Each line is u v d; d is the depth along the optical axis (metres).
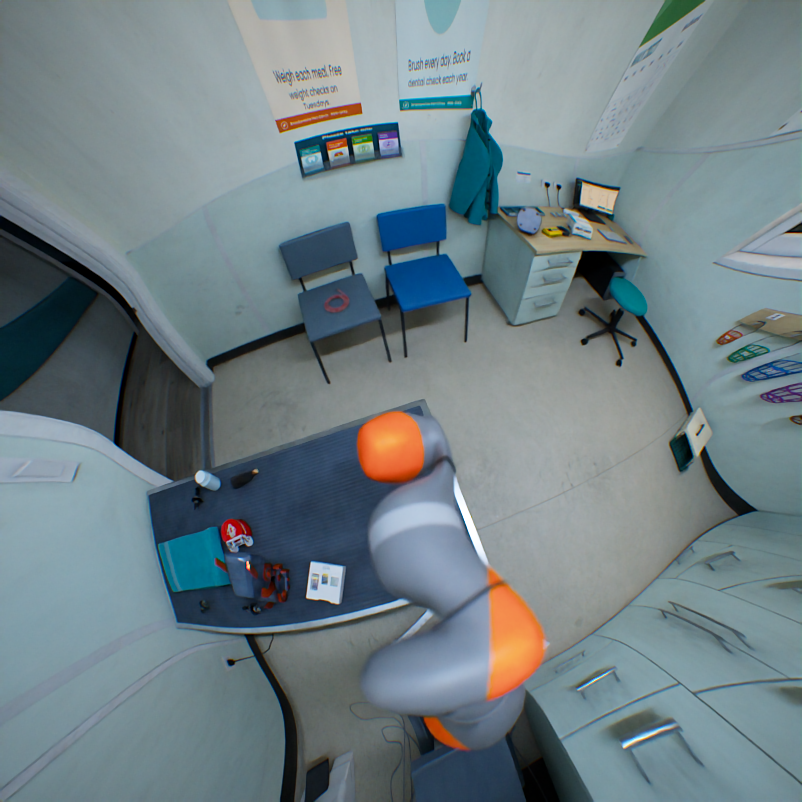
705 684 0.664
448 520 0.403
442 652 0.263
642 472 1.681
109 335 1.935
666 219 1.319
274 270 1.730
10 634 0.529
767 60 1.095
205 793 0.753
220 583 0.800
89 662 0.587
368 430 0.520
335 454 0.995
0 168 0.791
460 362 2.091
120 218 0.930
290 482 0.963
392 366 2.105
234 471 0.986
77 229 0.859
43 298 1.543
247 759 0.860
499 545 1.593
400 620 1.454
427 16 0.783
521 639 0.260
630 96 1.141
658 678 0.686
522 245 1.630
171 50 0.723
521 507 1.671
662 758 0.575
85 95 0.756
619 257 2.017
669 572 1.174
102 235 0.938
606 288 2.192
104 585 0.629
